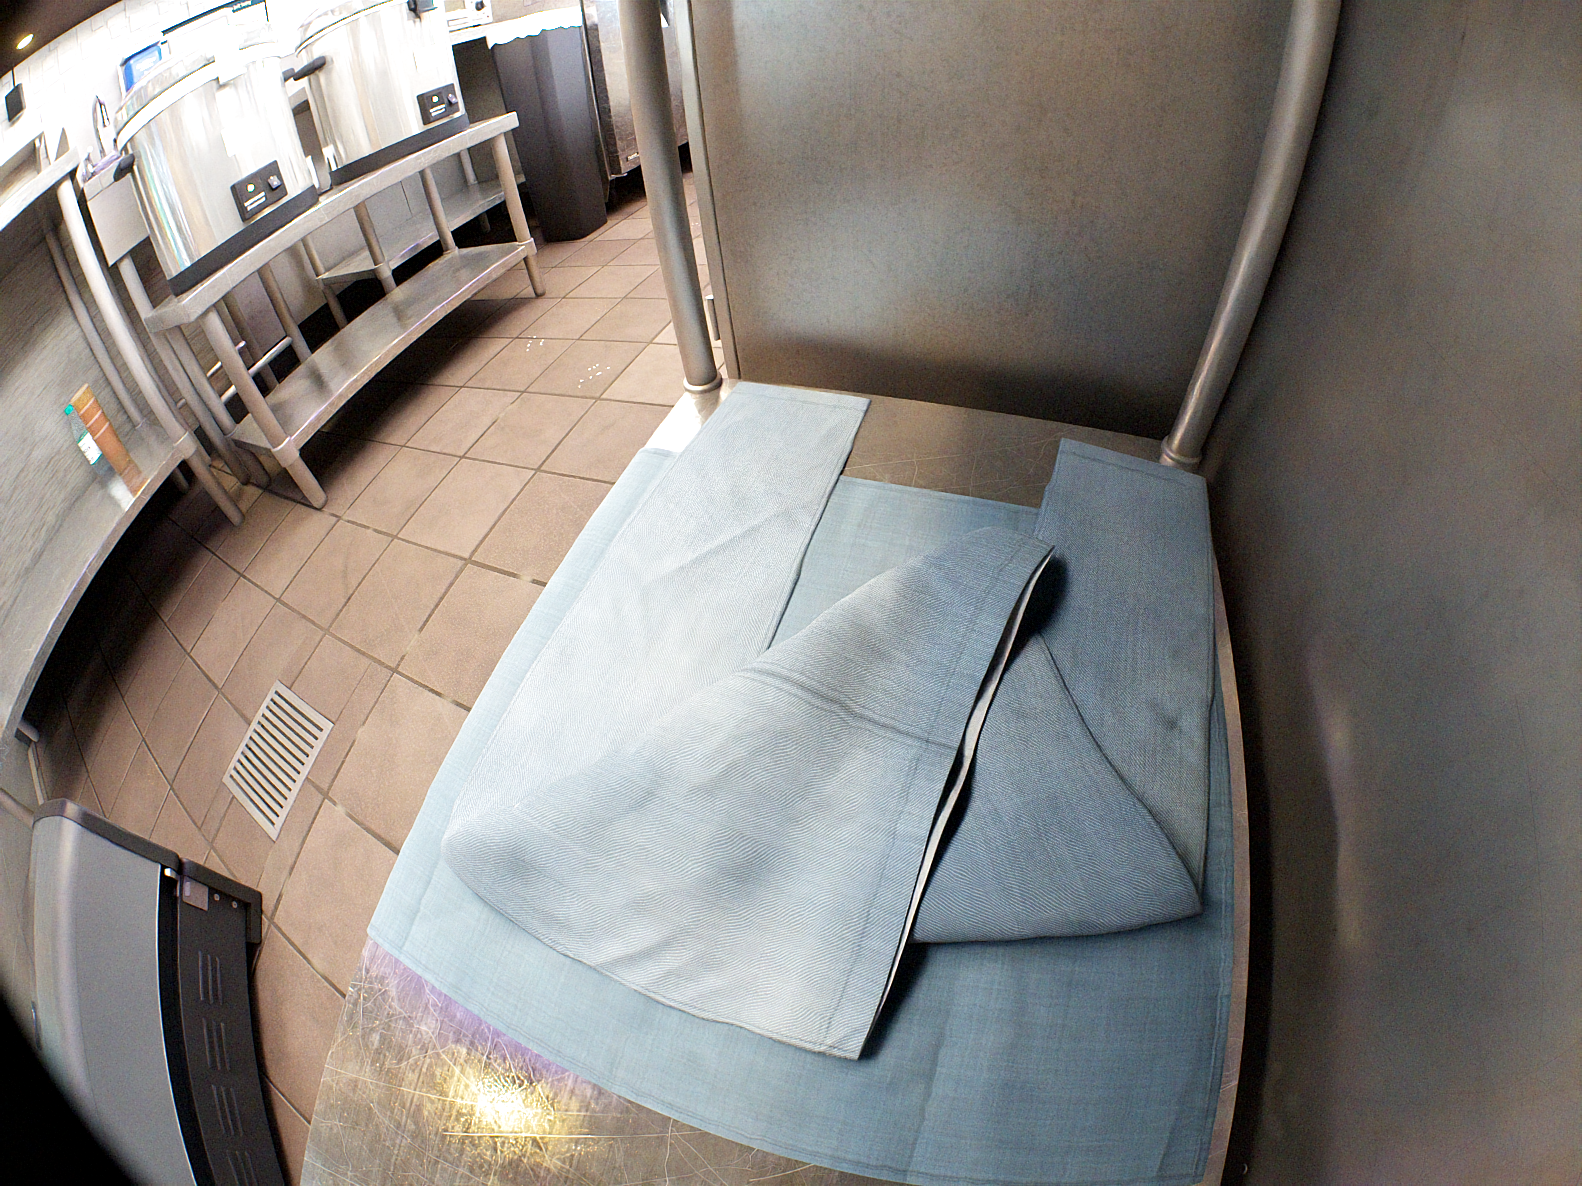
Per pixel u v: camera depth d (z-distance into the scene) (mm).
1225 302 453
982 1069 234
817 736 363
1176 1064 222
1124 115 423
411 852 292
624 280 1418
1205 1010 242
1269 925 309
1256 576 485
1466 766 185
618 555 484
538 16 1118
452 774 339
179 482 854
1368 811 254
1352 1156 115
